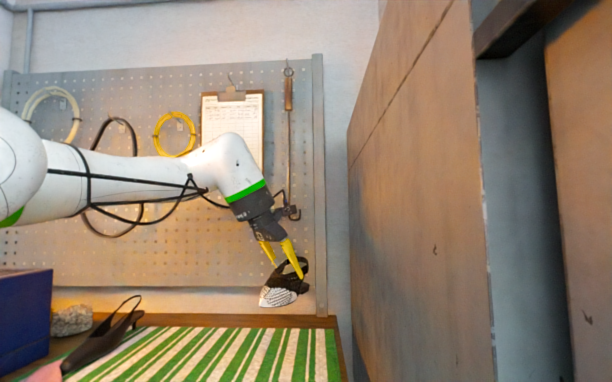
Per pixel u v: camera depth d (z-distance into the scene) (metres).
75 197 0.380
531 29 0.146
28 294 0.603
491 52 0.165
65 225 0.958
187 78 0.973
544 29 0.155
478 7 0.177
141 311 0.804
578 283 0.137
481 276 0.170
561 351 0.157
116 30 1.097
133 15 1.097
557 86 0.147
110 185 0.429
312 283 0.883
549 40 0.151
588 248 0.132
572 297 0.140
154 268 0.923
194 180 0.587
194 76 0.971
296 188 0.913
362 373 0.672
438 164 0.228
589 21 0.129
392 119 0.364
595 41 0.126
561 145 0.145
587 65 0.130
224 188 0.576
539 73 0.171
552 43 0.149
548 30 0.152
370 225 0.533
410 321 0.306
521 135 0.169
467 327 0.187
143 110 0.974
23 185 0.196
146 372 0.557
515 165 0.167
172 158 0.580
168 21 1.085
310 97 0.936
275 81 0.949
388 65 0.380
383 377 0.445
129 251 0.934
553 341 0.158
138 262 0.929
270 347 0.662
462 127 0.189
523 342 0.159
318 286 0.881
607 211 0.123
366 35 1.024
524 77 0.171
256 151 0.900
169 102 0.970
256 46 1.050
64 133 0.988
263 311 0.965
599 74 0.125
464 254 0.189
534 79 0.171
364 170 0.591
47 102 1.003
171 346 0.672
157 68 0.984
